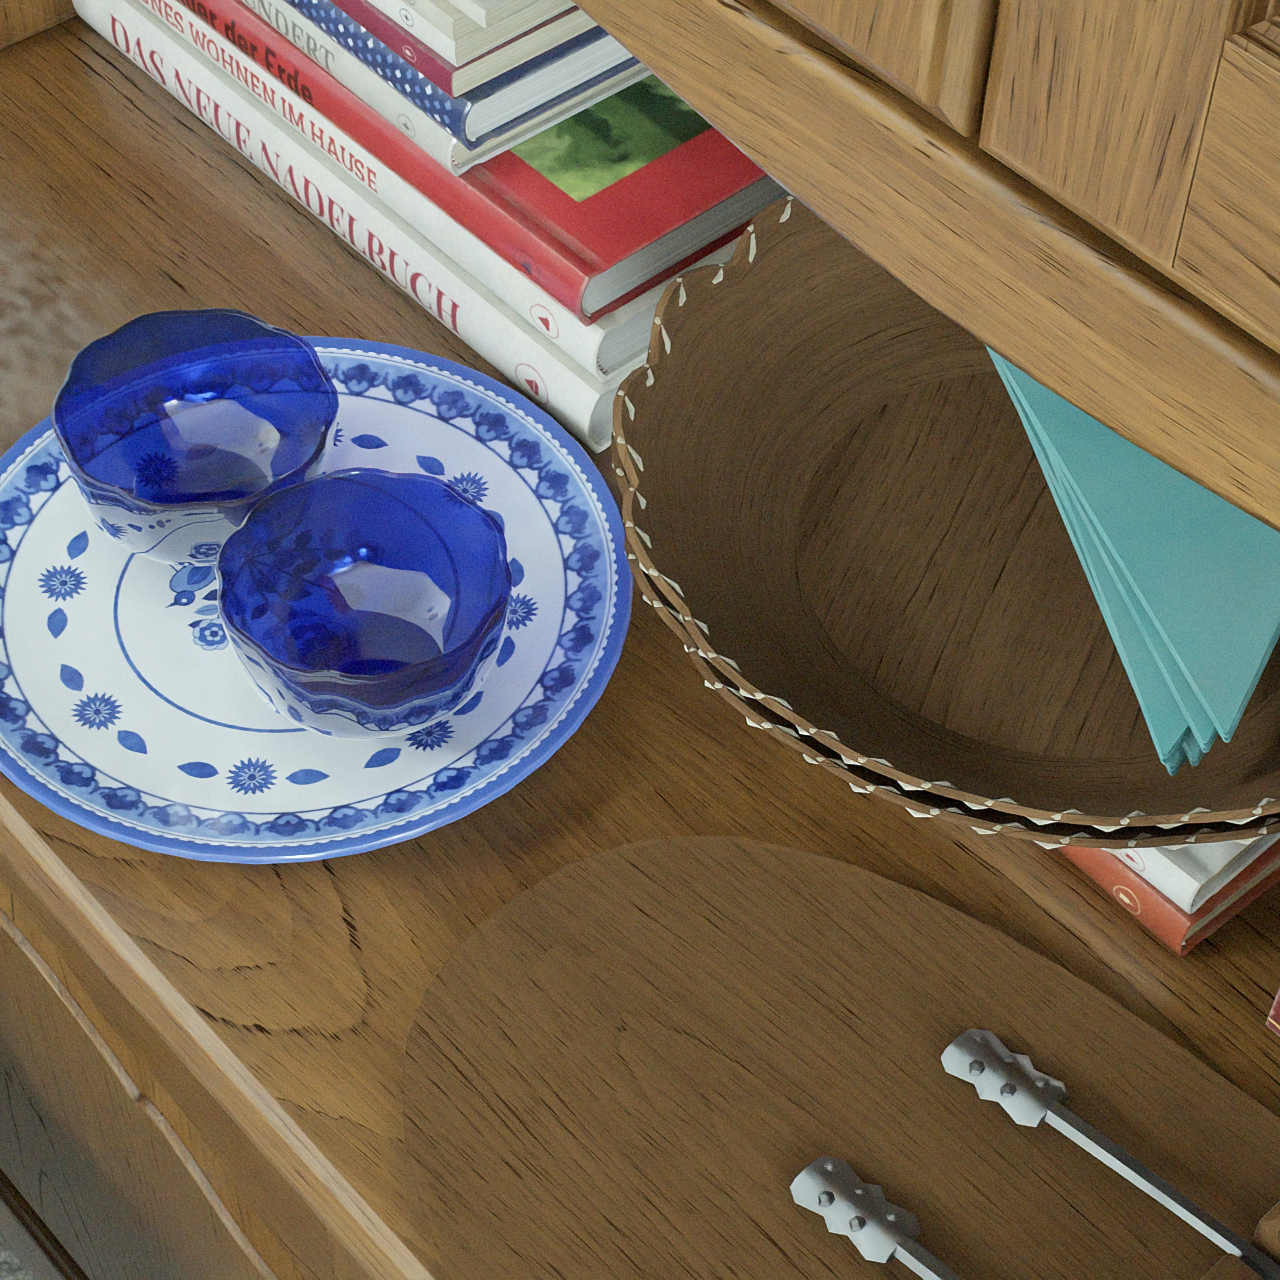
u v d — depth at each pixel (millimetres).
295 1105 782
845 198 645
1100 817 736
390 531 918
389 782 845
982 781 783
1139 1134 766
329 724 863
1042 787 791
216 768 851
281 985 808
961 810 765
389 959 815
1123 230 567
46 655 878
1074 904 834
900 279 646
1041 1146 763
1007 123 579
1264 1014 809
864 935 808
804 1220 746
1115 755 811
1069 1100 773
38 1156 1206
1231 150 531
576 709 855
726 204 936
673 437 850
